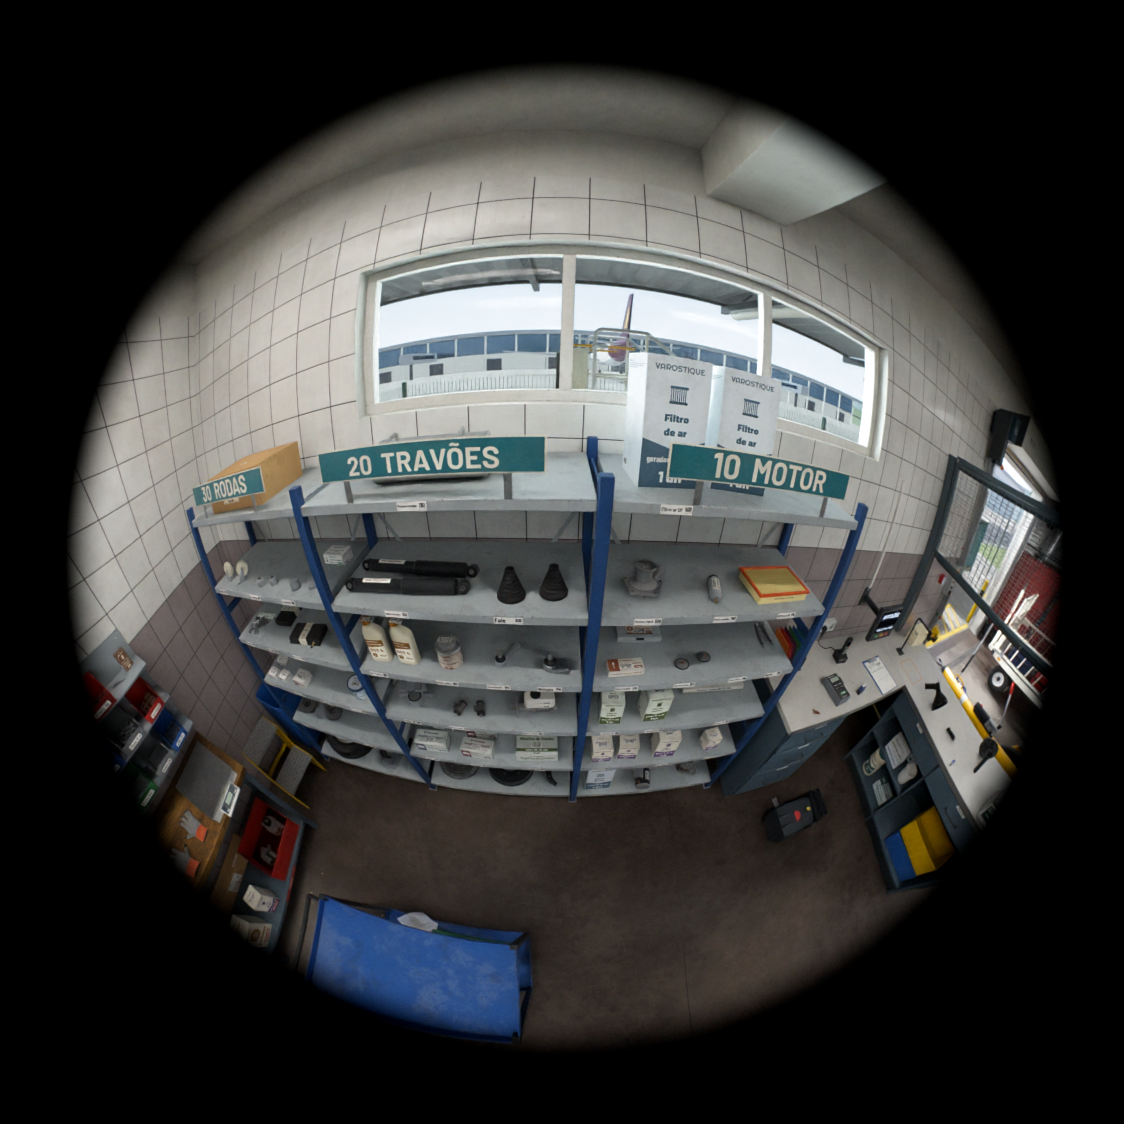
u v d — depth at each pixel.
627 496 0.875
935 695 1.030
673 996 0.478
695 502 0.846
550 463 1.095
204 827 0.427
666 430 0.855
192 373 0.750
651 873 1.355
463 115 0.303
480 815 1.717
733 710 1.425
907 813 0.921
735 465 0.789
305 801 1.428
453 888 1.205
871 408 1.111
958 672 1.955
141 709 0.455
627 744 1.564
